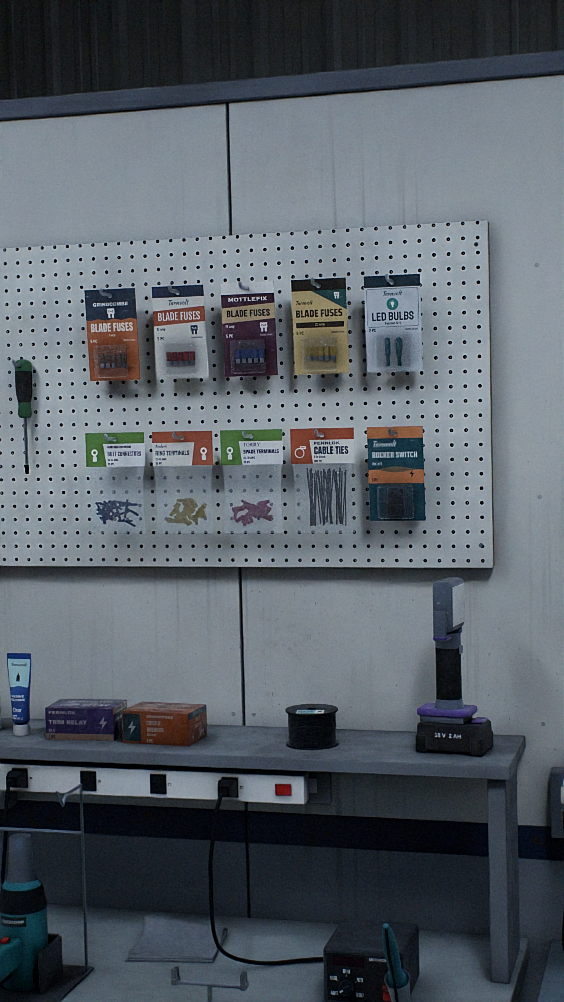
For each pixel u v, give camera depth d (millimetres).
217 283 2650
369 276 2528
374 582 2638
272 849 2725
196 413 2677
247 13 5995
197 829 2761
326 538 2629
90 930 2694
